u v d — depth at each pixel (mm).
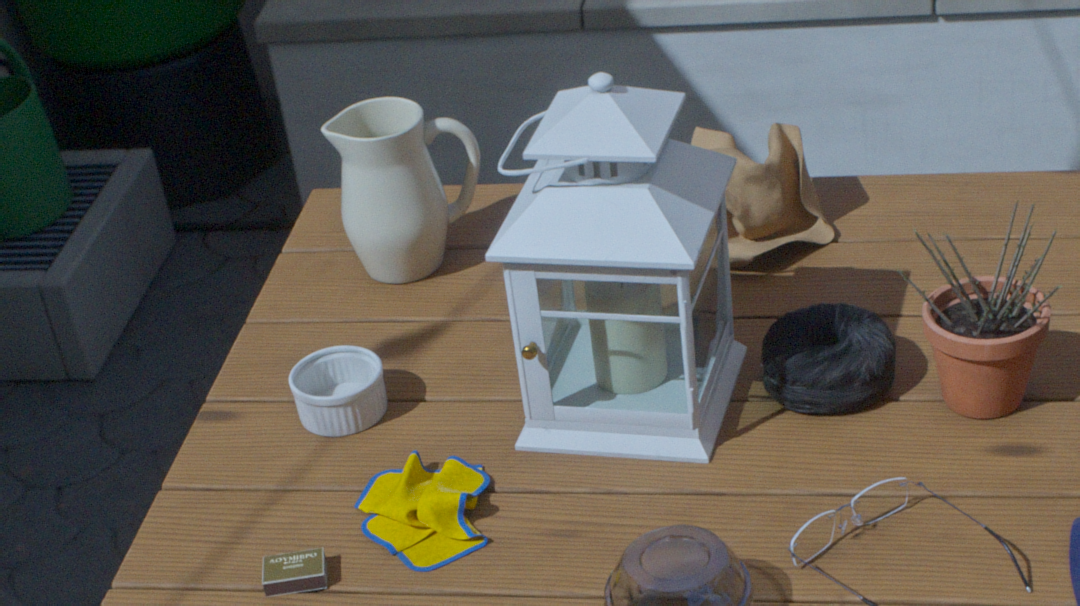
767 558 1605
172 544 1720
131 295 3502
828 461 1695
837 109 3148
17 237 3368
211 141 3752
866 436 1716
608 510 1680
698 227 1615
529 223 1626
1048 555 1564
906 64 3077
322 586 1644
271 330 1978
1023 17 2994
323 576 1637
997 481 1645
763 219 1962
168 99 3688
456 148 3316
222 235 3707
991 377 1670
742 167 1932
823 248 1968
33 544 3017
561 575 1621
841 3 3017
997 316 1678
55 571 2958
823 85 3125
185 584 1675
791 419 1750
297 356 1934
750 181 1940
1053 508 1609
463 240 2071
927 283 1894
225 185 3807
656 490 1696
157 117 3703
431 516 1667
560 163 1591
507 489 1724
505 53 3183
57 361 3342
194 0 3576
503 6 3138
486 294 1980
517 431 1788
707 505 1669
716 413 1752
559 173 1642
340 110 3306
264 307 2015
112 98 3671
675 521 1657
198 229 3726
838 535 1616
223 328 3448
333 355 1854
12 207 3333
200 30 3622
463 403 1834
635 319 1647
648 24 3094
